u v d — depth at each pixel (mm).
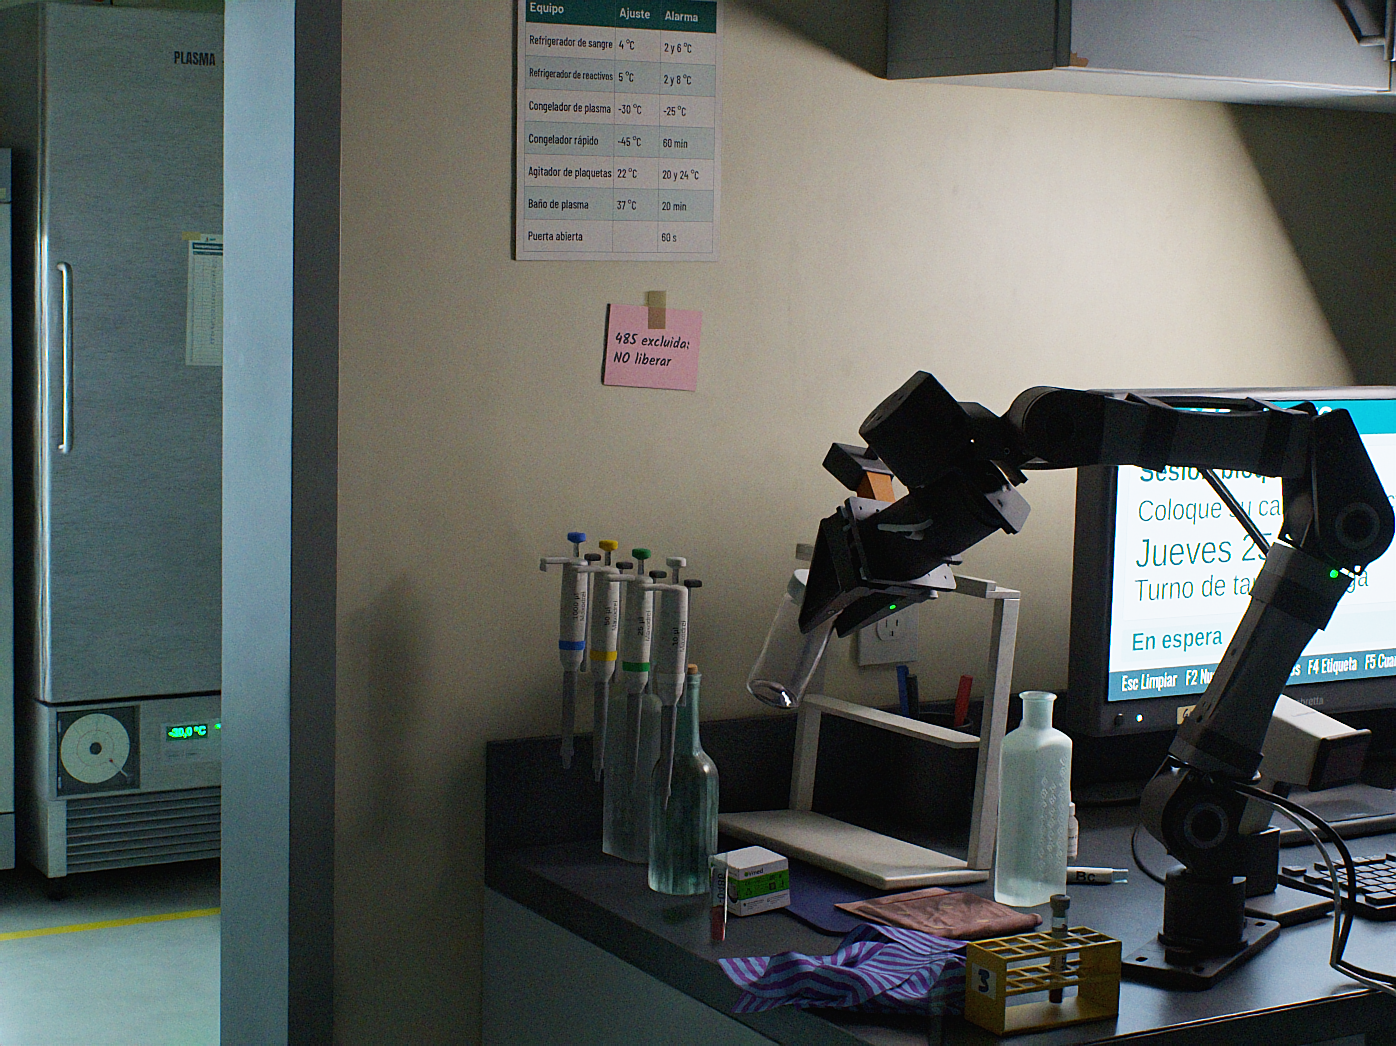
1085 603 2412
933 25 2411
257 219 2245
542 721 2365
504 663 2337
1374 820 2481
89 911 5384
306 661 2223
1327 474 1984
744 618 2468
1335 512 1989
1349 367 2848
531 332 2314
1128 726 2428
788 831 2345
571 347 2337
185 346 5400
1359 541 1994
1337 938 1980
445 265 2263
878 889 2216
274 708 2252
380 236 2228
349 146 2203
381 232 2228
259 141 2234
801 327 2465
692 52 2367
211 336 5426
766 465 2461
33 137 5276
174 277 5371
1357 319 2846
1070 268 2628
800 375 2470
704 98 2379
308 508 2208
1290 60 2378
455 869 2334
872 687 2556
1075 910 2179
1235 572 2476
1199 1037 1880
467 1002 2356
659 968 2068
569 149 2312
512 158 2285
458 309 2274
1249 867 2175
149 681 5440
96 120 5248
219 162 5394
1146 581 2418
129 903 5455
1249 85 2404
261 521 2263
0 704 5390
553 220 2311
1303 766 2113
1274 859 2197
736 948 2037
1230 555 2470
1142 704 2435
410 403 2260
